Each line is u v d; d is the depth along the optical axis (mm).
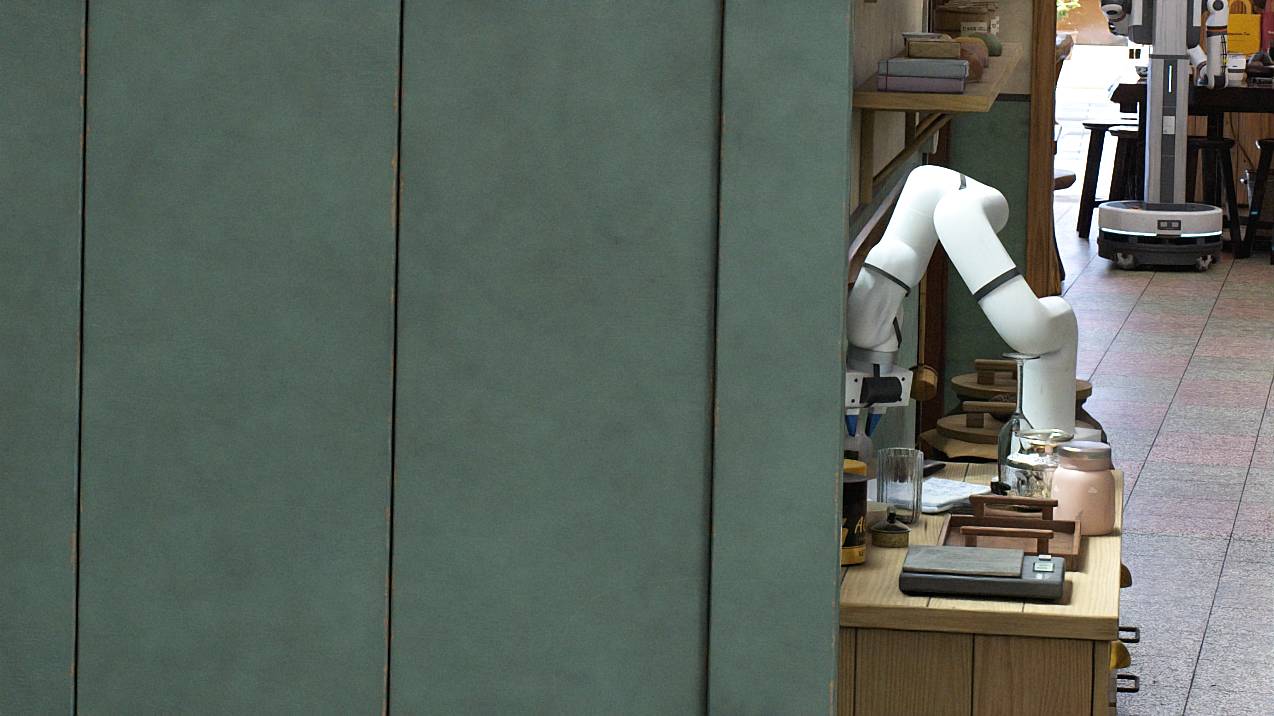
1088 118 25096
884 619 4822
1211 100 16606
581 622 2703
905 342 8277
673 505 2690
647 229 2685
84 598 2759
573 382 2698
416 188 2710
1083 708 4800
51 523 2761
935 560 4924
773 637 2673
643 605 2696
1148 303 14936
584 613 2703
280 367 2730
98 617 2758
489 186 2701
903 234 5827
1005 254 5671
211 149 2732
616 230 2688
